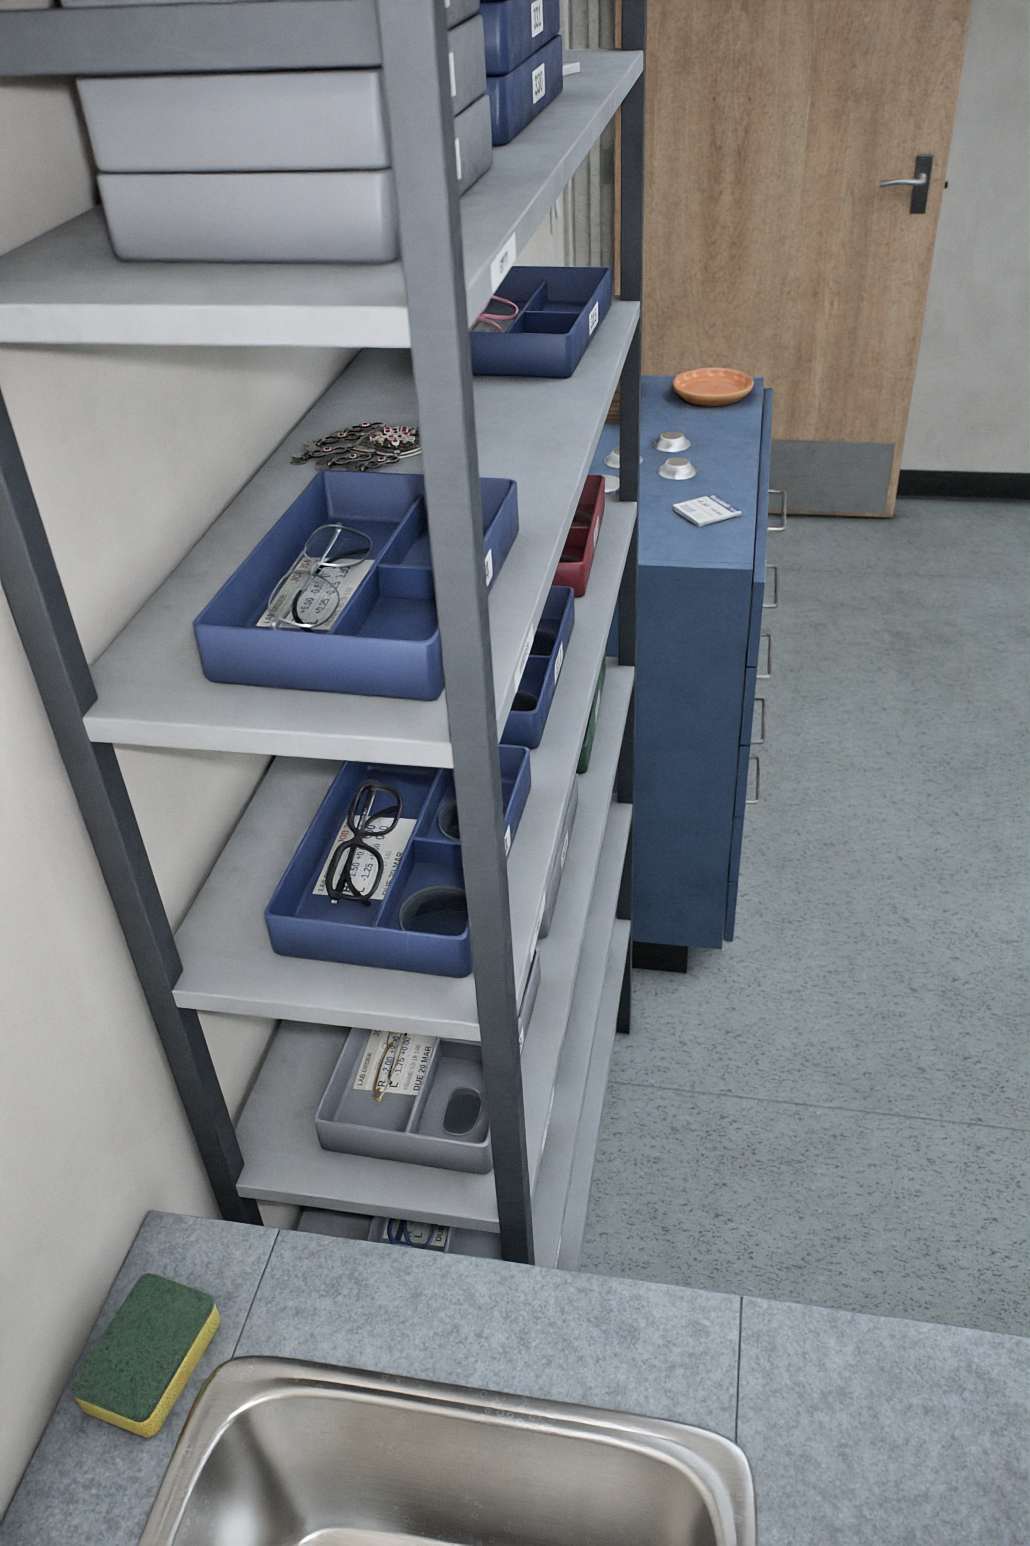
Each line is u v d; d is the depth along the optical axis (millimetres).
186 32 524
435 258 556
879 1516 779
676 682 1952
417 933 906
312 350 1209
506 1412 839
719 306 3592
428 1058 1189
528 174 802
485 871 791
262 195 626
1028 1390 837
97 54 536
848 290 3500
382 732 744
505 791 1105
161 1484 812
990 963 2352
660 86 3269
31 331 616
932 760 2877
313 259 641
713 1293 904
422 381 594
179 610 880
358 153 606
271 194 624
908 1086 2129
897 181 3251
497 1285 917
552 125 944
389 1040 1210
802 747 2941
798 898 2521
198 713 771
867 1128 2064
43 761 787
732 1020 2267
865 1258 1875
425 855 1025
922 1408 831
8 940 763
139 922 886
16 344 726
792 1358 862
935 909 2477
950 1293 1824
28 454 746
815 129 3266
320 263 644
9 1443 807
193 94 603
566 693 1237
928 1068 2158
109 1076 906
